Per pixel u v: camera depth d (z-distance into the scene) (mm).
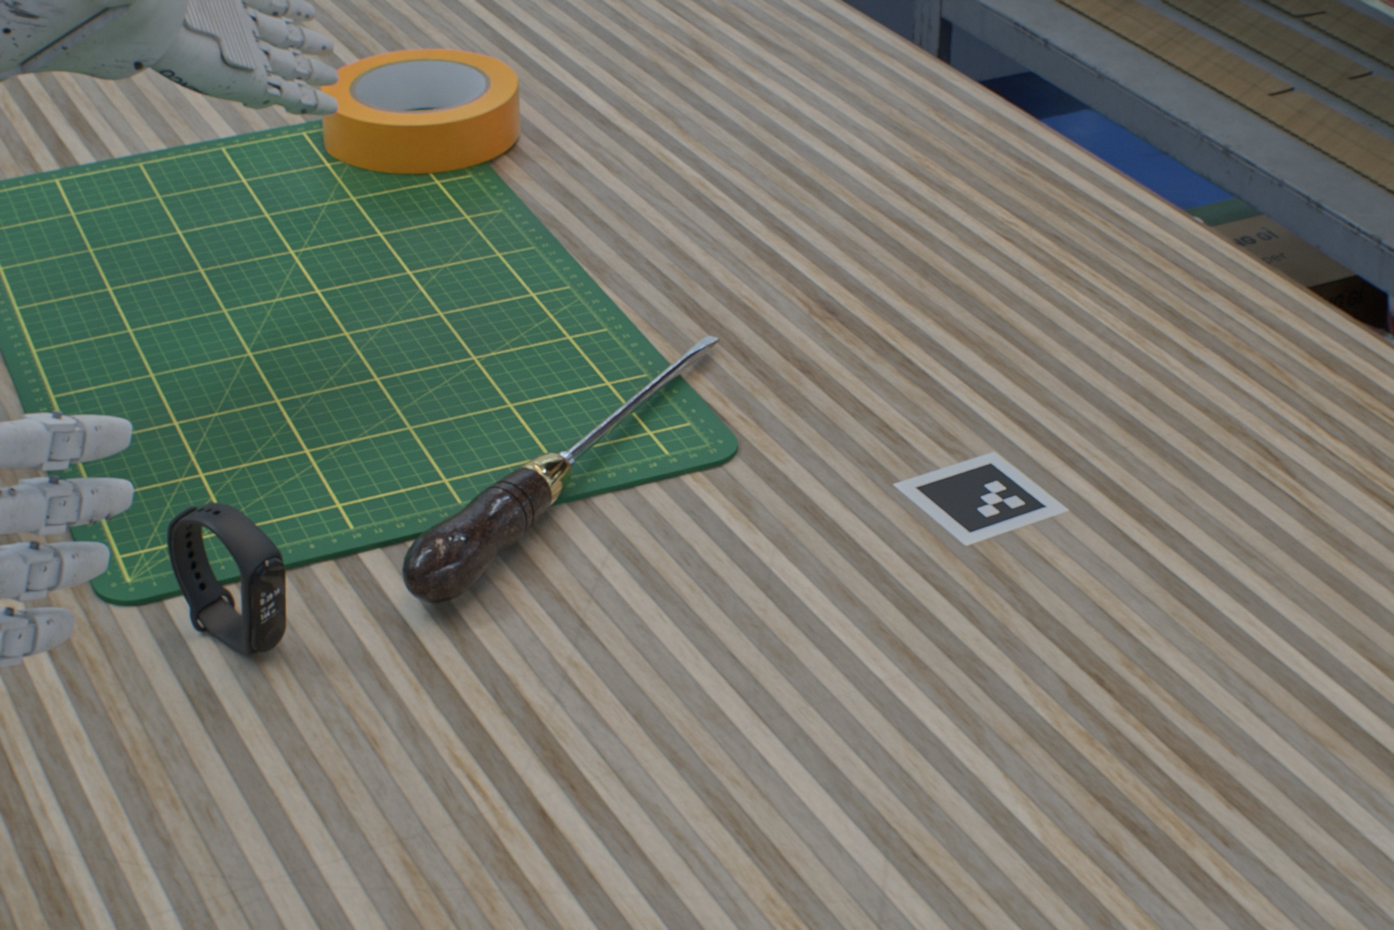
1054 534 1004
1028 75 3572
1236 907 802
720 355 1137
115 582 966
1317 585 970
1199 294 1195
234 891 809
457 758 873
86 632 940
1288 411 1094
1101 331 1160
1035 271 1216
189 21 1087
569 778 864
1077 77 1567
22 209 1275
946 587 970
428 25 1517
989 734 886
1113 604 959
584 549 993
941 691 909
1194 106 1491
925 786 860
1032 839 834
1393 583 971
